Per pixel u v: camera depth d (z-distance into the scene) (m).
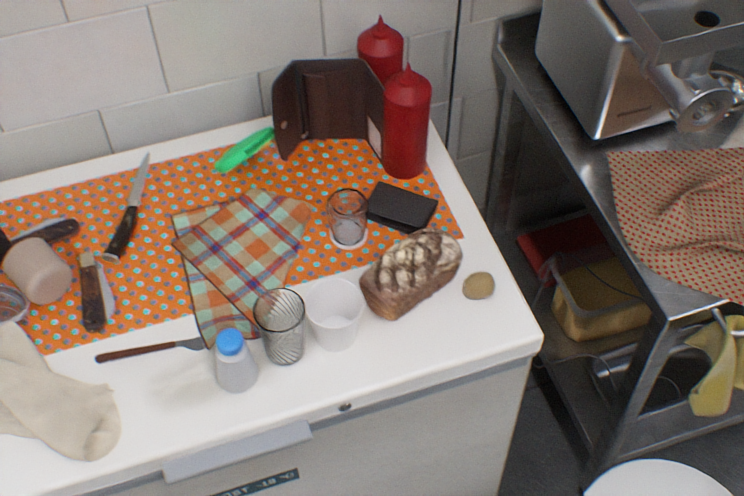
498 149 2.082
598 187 1.635
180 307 1.477
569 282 2.152
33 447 1.336
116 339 1.443
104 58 1.601
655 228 1.571
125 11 1.545
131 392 1.388
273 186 1.626
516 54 1.842
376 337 1.443
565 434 2.274
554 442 2.262
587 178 1.647
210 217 1.583
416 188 1.622
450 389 1.496
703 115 1.483
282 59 1.734
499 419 1.658
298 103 1.608
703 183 1.605
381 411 1.474
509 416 1.662
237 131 1.707
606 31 1.500
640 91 1.588
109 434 1.342
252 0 1.609
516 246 2.344
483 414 1.617
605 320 2.116
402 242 1.438
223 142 1.691
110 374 1.407
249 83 1.753
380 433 1.537
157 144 1.690
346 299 1.422
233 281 1.503
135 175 1.644
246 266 1.521
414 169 1.615
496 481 1.904
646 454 2.242
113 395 1.385
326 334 1.372
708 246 1.538
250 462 1.460
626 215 1.595
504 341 1.437
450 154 2.117
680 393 2.094
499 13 1.827
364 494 1.721
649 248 1.550
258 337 1.436
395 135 1.546
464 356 1.422
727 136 1.706
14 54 1.536
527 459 2.236
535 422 2.294
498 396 1.579
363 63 1.543
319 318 1.443
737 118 1.733
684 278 1.516
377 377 1.401
